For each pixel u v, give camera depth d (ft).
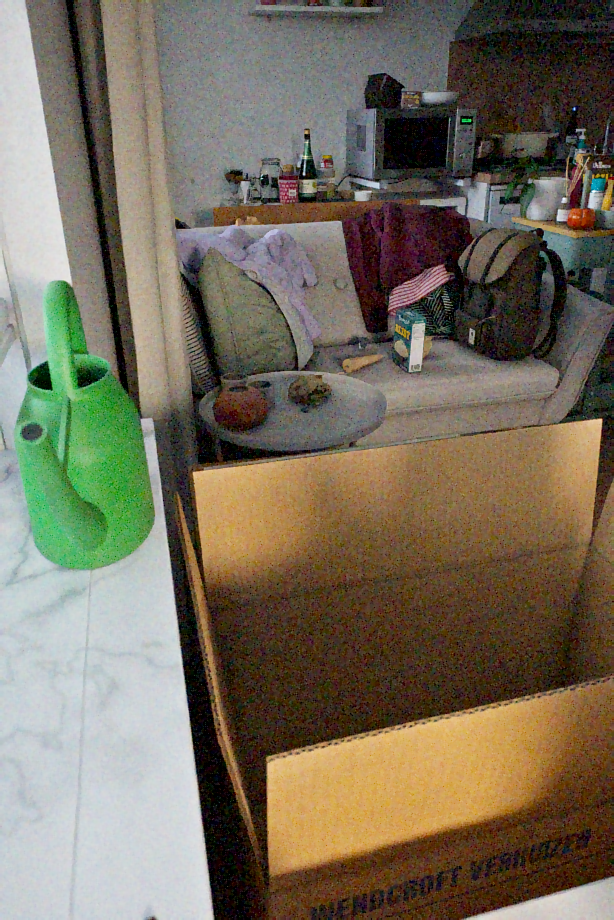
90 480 1.581
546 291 7.585
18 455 1.632
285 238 7.678
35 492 1.618
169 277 4.310
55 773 1.157
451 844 1.651
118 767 1.166
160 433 4.285
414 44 11.224
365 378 6.863
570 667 3.040
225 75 10.757
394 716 2.940
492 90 11.824
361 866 1.588
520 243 6.672
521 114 12.122
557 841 1.762
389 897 1.670
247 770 2.845
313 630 2.606
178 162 11.131
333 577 2.529
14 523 1.879
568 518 2.725
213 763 3.885
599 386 8.591
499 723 1.384
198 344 6.317
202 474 2.280
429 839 1.599
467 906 1.782
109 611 1.537
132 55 3.454
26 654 1.416
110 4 3.306
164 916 0.947
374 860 1.587
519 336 6.972
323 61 11.007
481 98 11.837
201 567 2.695
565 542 2.759
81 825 1.071
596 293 9.049
